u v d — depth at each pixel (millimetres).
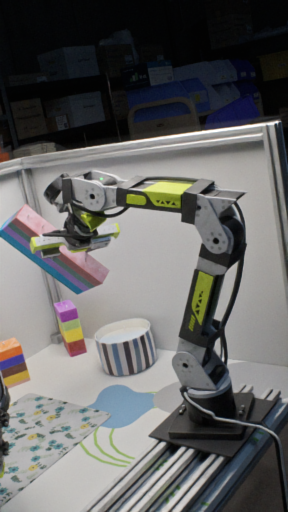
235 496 2128
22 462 1113
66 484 1022
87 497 976
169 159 1307
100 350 1413
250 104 3087
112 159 1408
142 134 4218
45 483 1036
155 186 983
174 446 1065
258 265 1256
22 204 1609
